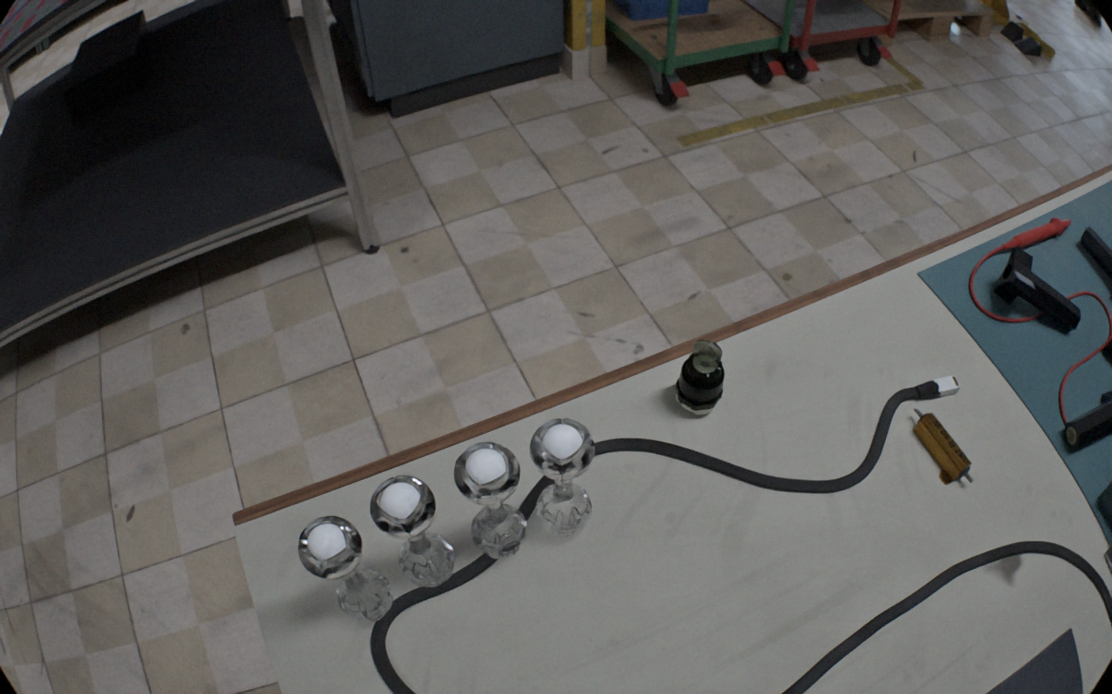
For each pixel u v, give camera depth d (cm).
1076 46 272.1
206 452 142.4
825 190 186.5
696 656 41.4
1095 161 203.6
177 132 174.9
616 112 208.2
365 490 48.8
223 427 146.1
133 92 192.7
